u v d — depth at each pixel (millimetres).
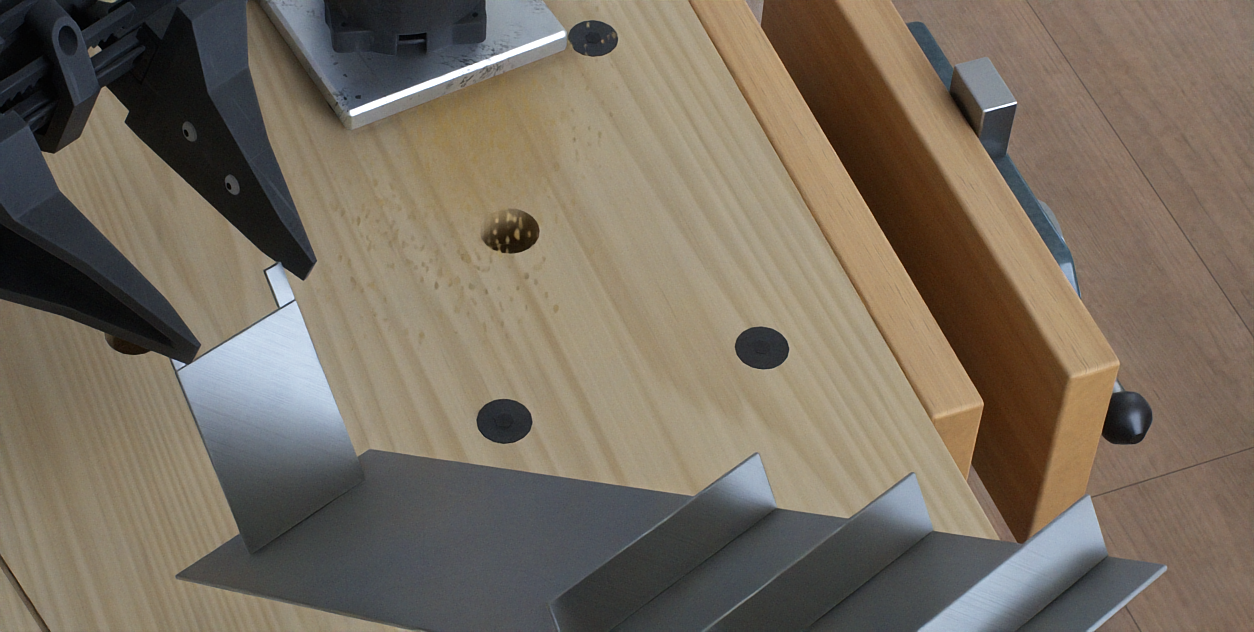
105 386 1008
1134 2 2384
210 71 883
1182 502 2078
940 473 1000
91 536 969
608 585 763
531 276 1046
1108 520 2066
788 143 1091
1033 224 1094
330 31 1100
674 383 1019
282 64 1104
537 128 1089
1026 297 1050
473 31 1096
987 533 985
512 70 1106
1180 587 2034
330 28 1098
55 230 845
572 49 1115
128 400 1004
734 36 1123
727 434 1006
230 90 887
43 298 867
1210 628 2014
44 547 966
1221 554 2052
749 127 1094
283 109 1090
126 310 863
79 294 869
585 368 1021
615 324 1034
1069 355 1034
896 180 1126
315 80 1094
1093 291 2194
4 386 1006
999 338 1074
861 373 1025
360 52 1095
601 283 1045
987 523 988
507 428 1003
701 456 1000
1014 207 1076
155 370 1013
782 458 1001
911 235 1126
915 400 1019
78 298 868
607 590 763
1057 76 2330
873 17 1133
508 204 1066
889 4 1137
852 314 1041
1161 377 2147
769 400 1016
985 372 1094
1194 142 2292
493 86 1102
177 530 972
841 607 734
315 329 1027
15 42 874
